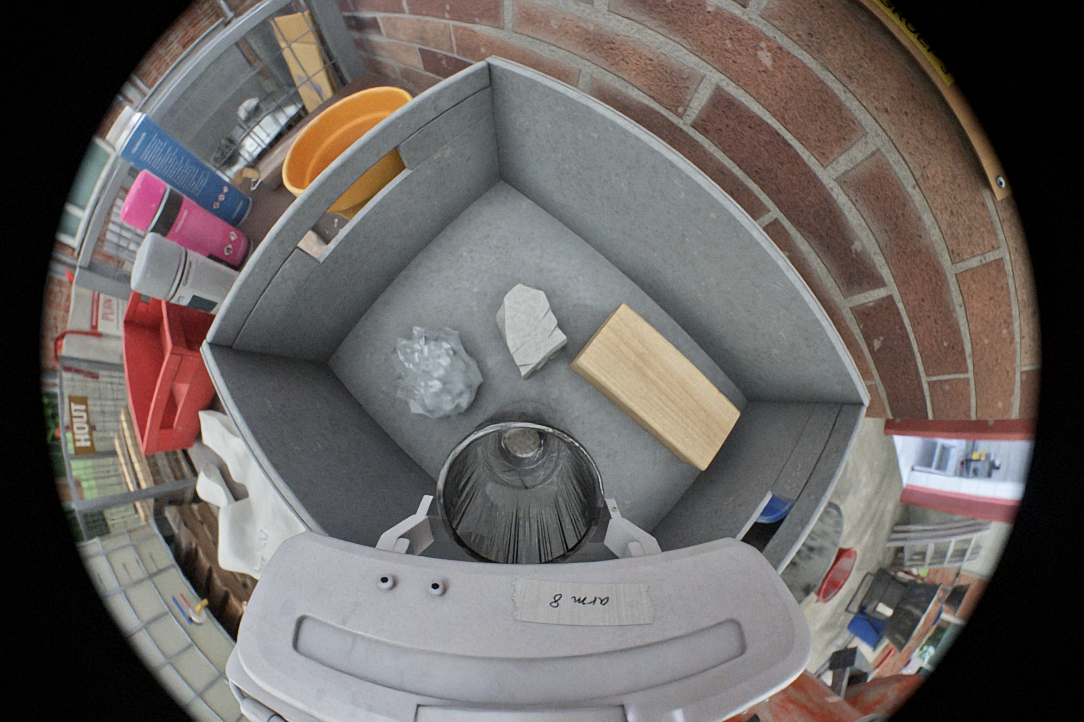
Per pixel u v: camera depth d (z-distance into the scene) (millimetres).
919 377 119
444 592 74
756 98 115
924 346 104
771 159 147
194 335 201
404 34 239
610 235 252
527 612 70
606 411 278
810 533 776
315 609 53
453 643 57
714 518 210
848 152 88
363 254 212
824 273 178
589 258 291
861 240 124
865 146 72
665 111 183
